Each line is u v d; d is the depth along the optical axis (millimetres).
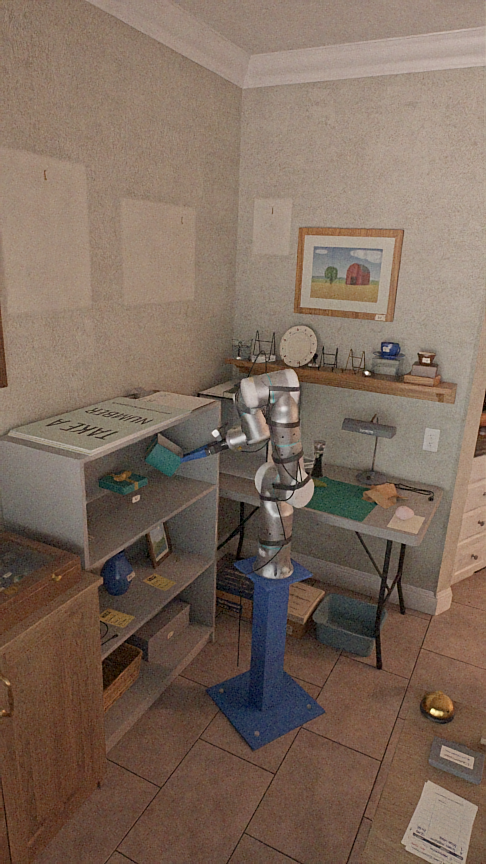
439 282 2621
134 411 2150
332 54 2517
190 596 2766
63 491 1756
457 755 1284
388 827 1133
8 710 1503
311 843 1855
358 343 2873
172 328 2643
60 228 1943
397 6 2075
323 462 3142
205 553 2648
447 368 2706
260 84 2748
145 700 2297
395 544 3073
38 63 1748
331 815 1950
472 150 2422
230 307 3096
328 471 2997
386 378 2746
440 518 2918
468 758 1277
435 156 2492
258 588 2236
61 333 2034
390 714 2391
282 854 1818
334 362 2854
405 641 2849
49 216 1892
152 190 2336
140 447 2532
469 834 1124
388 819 1149
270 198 2884
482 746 1331
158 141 2314
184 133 2456
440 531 2937
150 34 2150
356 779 2088
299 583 3068
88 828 1873
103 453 1779
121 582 2282
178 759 2139
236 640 2803
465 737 1354
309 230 2809
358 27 2282
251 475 2890
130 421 2026
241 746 2206
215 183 2743
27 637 1517
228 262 2989
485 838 1119
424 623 2995
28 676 1550
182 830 1879
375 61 2469
